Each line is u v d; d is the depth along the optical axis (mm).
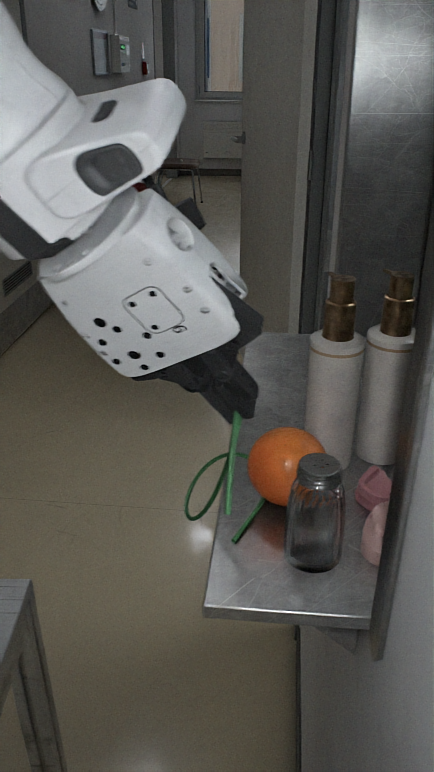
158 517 2129
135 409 2786
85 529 2071
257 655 1633
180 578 1878
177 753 1395
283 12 2080
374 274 985
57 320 3730
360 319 1019
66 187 315
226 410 460
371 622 505
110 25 4914
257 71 2495
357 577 552
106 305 386
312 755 1036
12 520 2108
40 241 332
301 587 541
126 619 1737
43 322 3701
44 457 2445
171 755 1390
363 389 687
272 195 2406
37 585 1847
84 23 4297
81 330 411
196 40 7923
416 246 959
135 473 2355
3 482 2298
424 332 372
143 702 1508
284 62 2114
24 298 3527
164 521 2111
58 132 314
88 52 4420
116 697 1520
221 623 1727
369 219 948
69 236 346
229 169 8406
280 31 2132
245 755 1391
